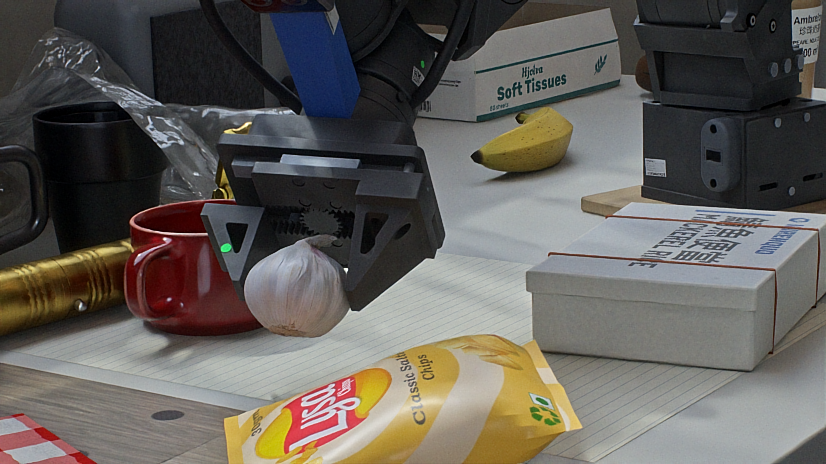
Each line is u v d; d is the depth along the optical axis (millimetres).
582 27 1882
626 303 1062
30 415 1007
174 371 1079
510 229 1373
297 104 1073
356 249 972
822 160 1373
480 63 1763
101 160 1276
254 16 1559
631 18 2326
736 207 1338
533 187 1502
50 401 1028
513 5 1091
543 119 1566
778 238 1131
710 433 956
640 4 1349
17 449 954
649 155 1399
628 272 1069
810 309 1156
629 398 1010
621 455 930
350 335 1135
